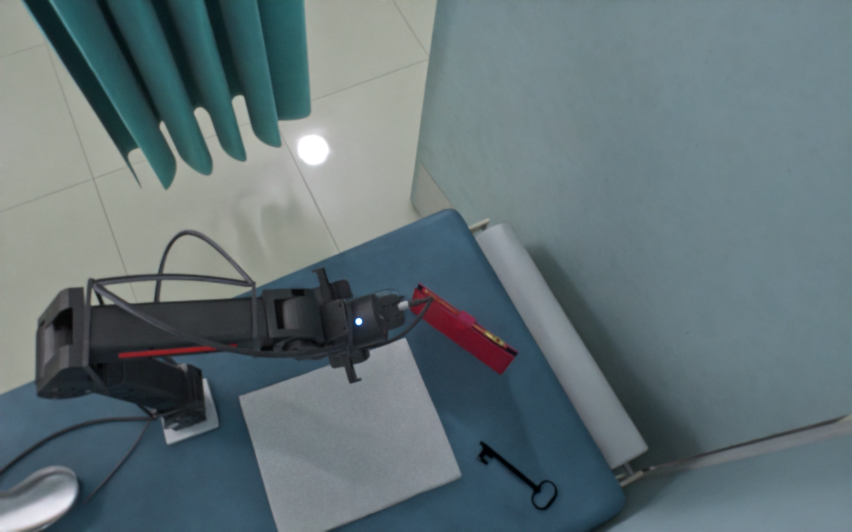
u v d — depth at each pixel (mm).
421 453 1030
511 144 1299
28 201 1971
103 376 709
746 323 950
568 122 1094
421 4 2373
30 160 2028
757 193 815
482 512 1007
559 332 1197
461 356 1108
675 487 1099
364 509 990
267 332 713
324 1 2357
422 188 1875
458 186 1639
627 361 1315
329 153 2092
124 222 1956
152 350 672
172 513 985
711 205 895
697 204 918
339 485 1005
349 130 2132
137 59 1343
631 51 886
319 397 1059
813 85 681
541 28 1034
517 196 1385
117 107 1341
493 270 1189
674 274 1042
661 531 823
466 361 1105
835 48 642
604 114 1001
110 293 642
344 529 988
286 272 1915
